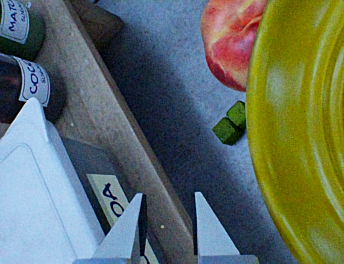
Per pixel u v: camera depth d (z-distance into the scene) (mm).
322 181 349
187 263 365
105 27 571
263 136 333
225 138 471
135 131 411
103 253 218
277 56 347
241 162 480
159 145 534
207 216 250
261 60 340
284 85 353
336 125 362
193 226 252
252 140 332
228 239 227
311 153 355
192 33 532
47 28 484
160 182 388
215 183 492
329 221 333
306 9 352
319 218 331
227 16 424
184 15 541
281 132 346
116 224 245
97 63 444
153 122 543
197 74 521
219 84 505
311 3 353
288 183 332
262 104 338
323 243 317
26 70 421
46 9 489
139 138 409
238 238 470
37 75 429
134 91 563
